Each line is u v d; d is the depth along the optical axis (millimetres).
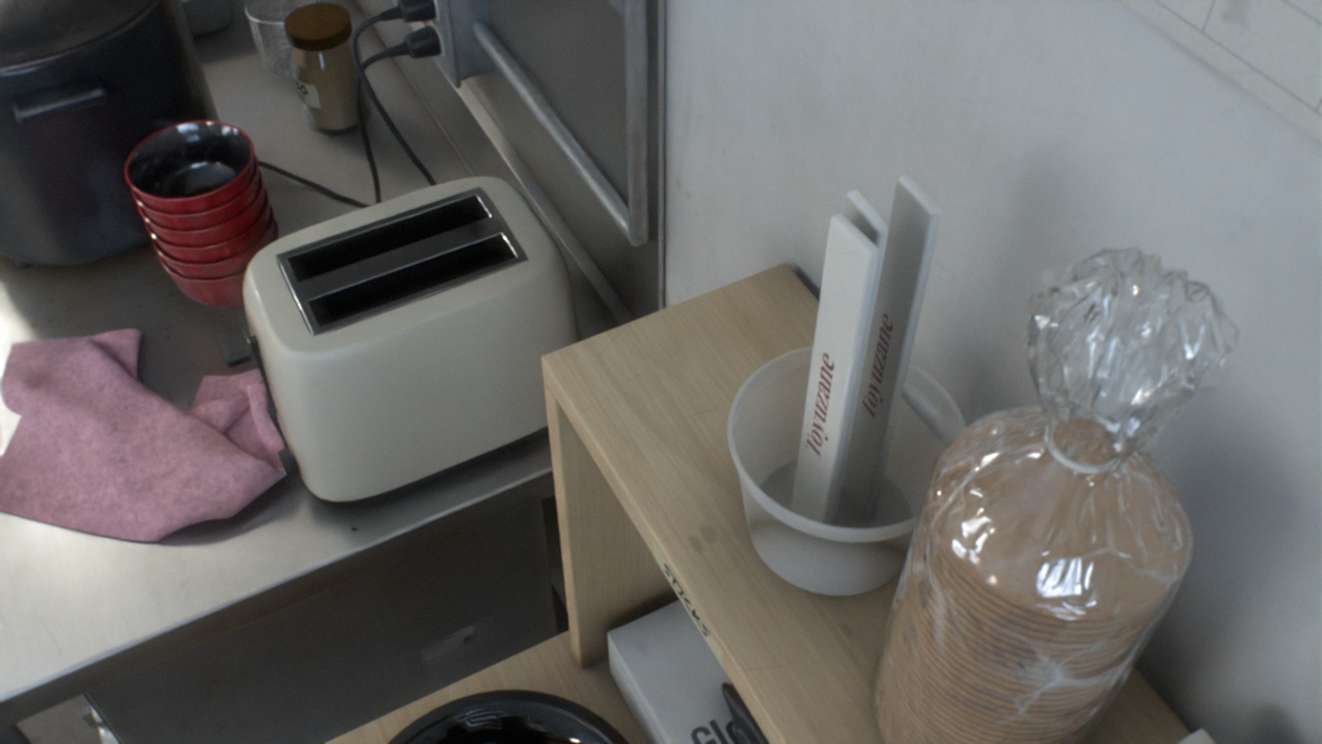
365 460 1037
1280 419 463
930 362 676
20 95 1120
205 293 1192
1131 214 495
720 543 640
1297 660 500
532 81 1117
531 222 1045
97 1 1142
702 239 905
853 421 617
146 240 1285
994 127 554
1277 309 445
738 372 718
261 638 1305
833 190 705
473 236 1033
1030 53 516
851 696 583
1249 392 472
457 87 1196
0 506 1085
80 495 1089
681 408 700
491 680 974
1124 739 568
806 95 695
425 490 1096
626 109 882
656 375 717
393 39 1508
